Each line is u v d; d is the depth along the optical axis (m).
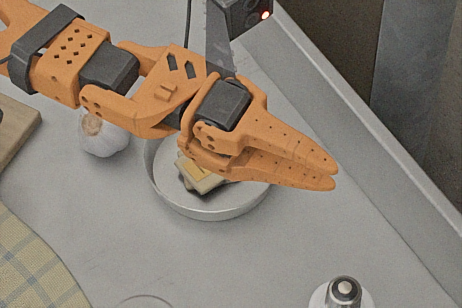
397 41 1.054
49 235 1.062
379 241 1.056
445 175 1.392
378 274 1.039
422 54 1.059
